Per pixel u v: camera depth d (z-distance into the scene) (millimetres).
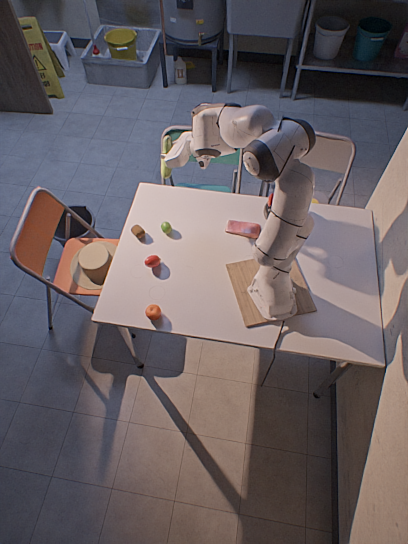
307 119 3309
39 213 1801
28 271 1656
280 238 1176
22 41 2850
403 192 1458
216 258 1646
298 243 1251
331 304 1522
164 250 1672
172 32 3152
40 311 2337
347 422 1729
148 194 1852
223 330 1466
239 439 1938
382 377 1414
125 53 3514
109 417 2001
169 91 3549
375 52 3131
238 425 1974
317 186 2879
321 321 1483
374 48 3093
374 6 3229
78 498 1806
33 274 1676
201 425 1975
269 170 1004
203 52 3796
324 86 3568
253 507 1780
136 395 2060
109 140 3186
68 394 2067
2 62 3008
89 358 2174
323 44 3115
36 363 2161
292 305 1472
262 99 3469
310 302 1517
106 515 1769
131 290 1565
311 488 1819
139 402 2041
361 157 3045
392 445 1259
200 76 3676
